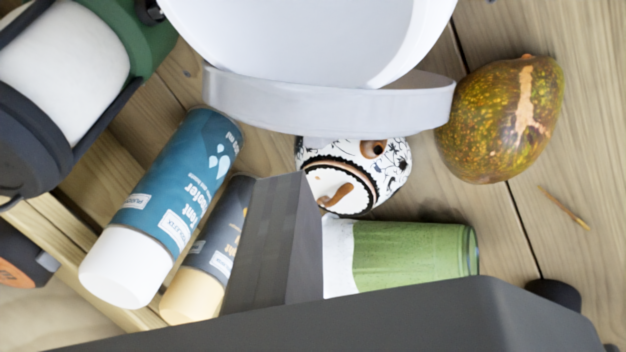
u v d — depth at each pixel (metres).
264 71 0.336
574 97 0.418
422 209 0.572
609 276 0.550
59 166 0.400
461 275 0.526
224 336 0.099
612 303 0.579
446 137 0.377
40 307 0.597
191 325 0.103
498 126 0.360
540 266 0.575
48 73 0.394
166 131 0.626
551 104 0.373
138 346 0.103
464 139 0.367
